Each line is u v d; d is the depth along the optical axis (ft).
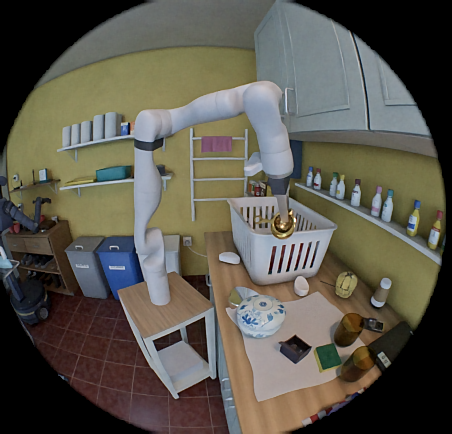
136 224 2.162
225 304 2.080
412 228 1.266
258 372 1.235
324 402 0.815
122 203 6.043
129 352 3.942
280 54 2.030
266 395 1.006
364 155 2.147
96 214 6.017
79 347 3.593
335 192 2.714
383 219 1.714
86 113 4.903
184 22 3.189
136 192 1.940
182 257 6.889
